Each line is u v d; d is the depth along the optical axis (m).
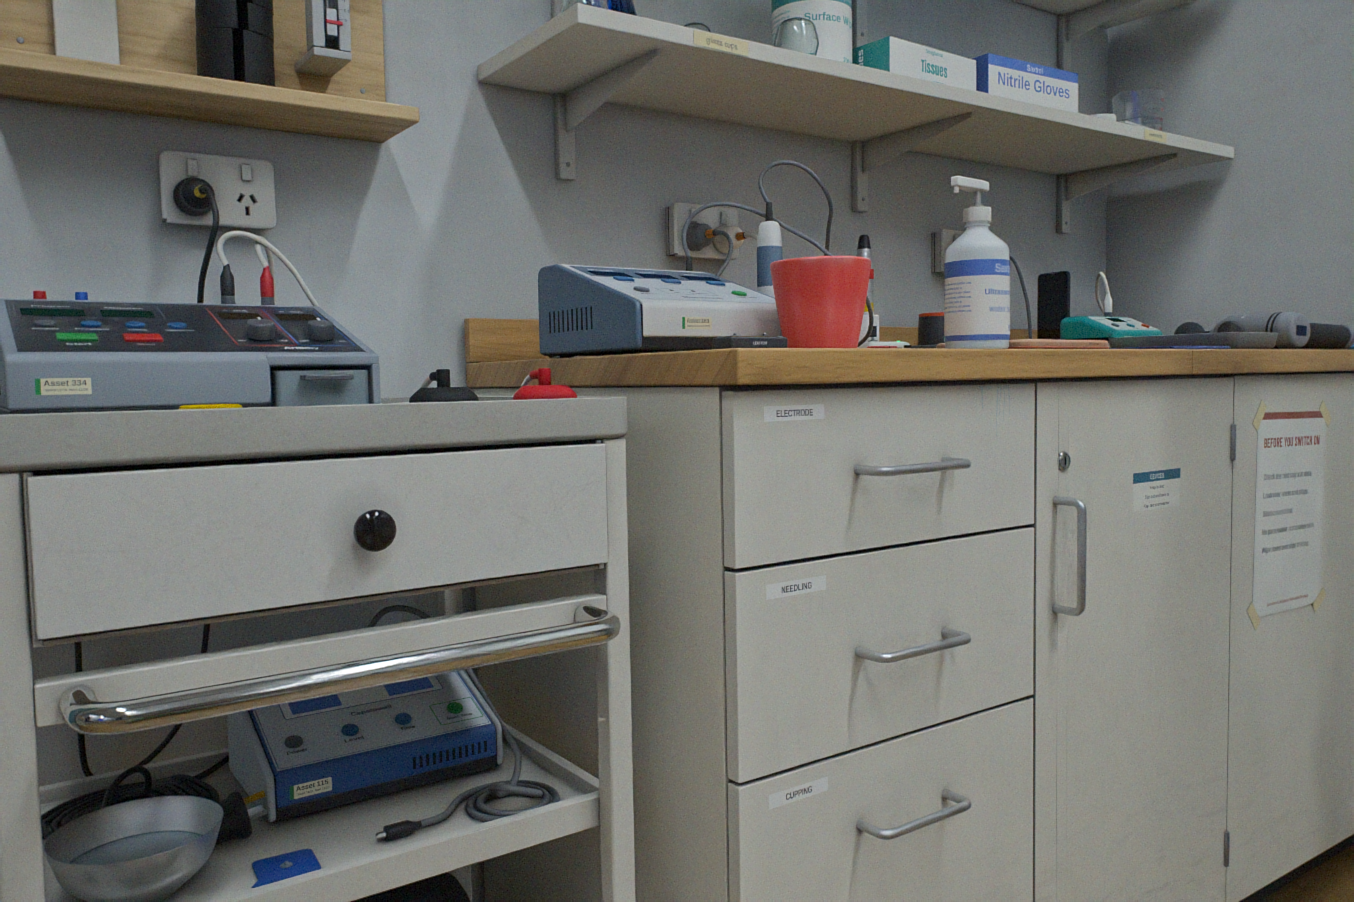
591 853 1.186
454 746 1.070
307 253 1.282
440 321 1.385
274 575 0.777
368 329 1.330
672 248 1.574
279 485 0.776
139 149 1.172
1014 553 1.170
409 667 0.774
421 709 1.097
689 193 1.609
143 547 0.725
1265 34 1.956
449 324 1.393
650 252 1.572
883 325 1.866
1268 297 1.976
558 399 0.914
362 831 0.960
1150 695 1.344
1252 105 1.982
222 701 0.700
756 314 1.156
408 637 0.848
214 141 1.216
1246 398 1.454
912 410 1.063
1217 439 1.412
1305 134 1.909
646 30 1.223
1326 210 1.886
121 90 1.074
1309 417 1.563
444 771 1.067
